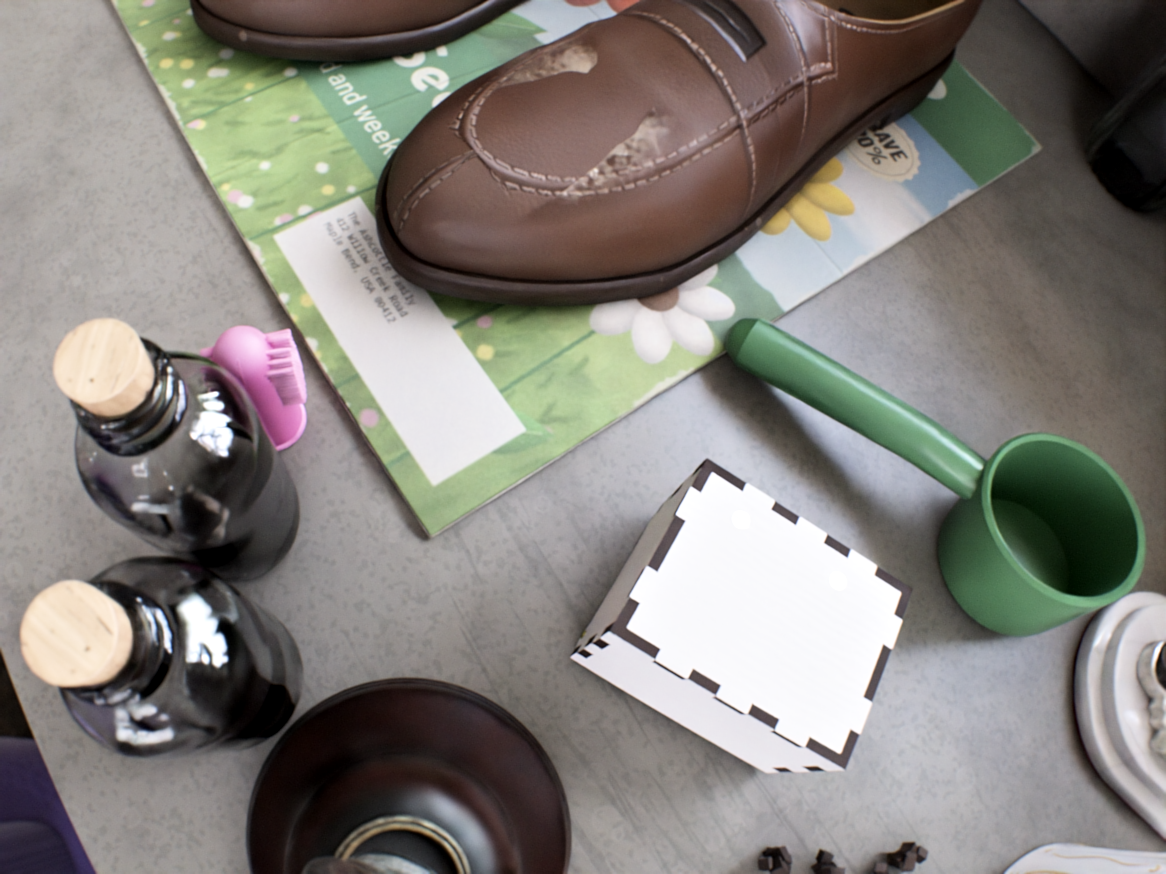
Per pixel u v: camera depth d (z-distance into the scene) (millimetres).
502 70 232
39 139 234
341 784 133
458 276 218
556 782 182
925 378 266
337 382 217
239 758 175
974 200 314
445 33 274
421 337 228
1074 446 216
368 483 211
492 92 222
